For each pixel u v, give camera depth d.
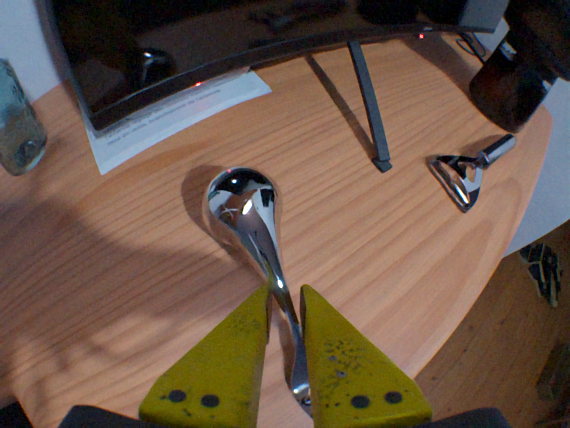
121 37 0.101
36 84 0.206
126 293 0.151
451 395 0.994
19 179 0.170
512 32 0.195
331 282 0.172
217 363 0.070
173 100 0.205
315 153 0.216
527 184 0.249
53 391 0.107
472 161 0.221
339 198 0.200
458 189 0.215
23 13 0.110
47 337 0.124
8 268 0.135
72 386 0.114
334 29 0.189
